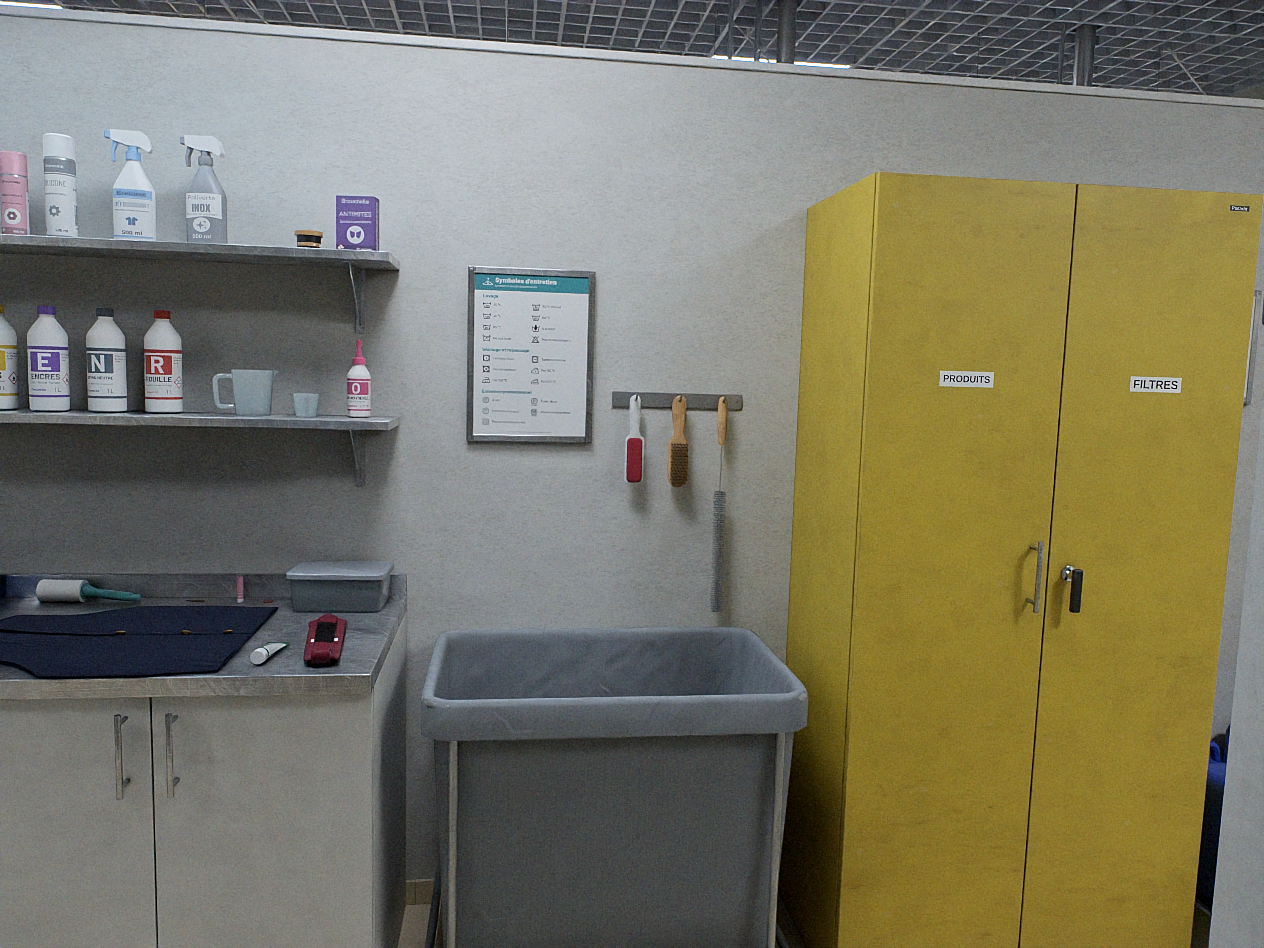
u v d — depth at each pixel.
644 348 2.499
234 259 2.245
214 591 2.401
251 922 1.891
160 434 2.359
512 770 1.992
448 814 1.959
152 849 1.848
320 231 2.358
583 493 2.520
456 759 1.946
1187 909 2.329
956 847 2.225
